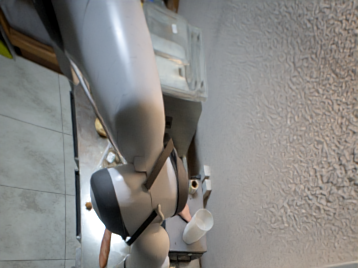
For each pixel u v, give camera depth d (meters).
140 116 0.207
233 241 0.850
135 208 0.268
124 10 0.199
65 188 1.640
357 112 0.460
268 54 0.692
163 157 0.260
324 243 0.502
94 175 0.254
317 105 0.531
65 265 1.487
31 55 1.798
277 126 0.635
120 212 0.262
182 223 0.834
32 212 1.520
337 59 0.505
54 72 1.870
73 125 1.113
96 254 0.897
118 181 0.252
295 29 0.610
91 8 0.201
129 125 0.211
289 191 0.585
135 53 0.198
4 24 1.652
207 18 1.122
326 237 0.498
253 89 0.747
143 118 0.209
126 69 0.196
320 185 0.511
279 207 0.616
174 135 1.025
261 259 0.690
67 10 0.222
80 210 1.010
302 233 0.549
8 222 1.461
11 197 1.509
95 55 0.206
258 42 0.740
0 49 1.766
